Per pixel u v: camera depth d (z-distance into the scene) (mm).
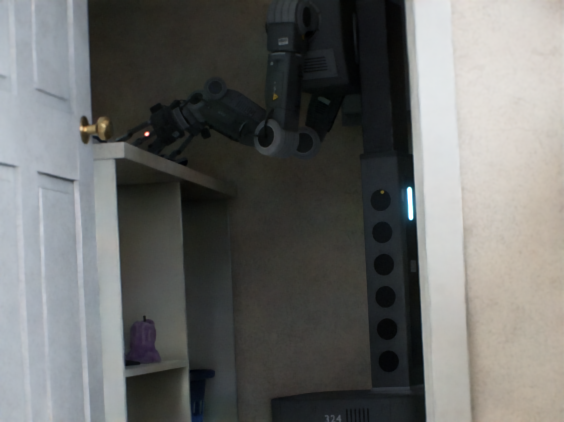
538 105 2432
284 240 5120
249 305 5136
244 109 4710
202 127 4689
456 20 2450
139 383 4430
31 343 3090
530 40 2434
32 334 3098
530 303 2434
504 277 2439
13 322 3011
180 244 4413
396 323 4325
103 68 5207
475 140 2446
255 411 5133
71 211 3390
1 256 2965
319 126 4689
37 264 3147
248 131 4305
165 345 4419
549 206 2429
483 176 2444
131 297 4433
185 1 5168
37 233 3155
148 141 5185
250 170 5136
